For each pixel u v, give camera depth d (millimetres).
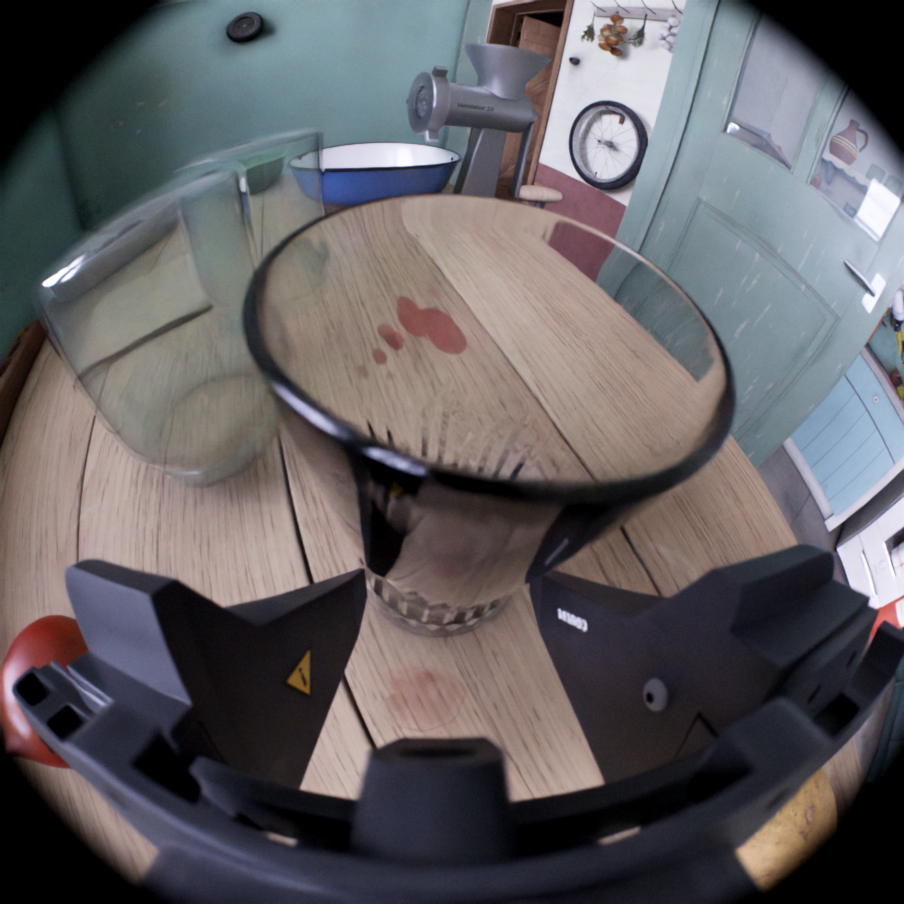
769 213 565
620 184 1161
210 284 234
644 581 144
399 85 440
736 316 850
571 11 639
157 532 127
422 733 103
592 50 798
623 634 55
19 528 96
